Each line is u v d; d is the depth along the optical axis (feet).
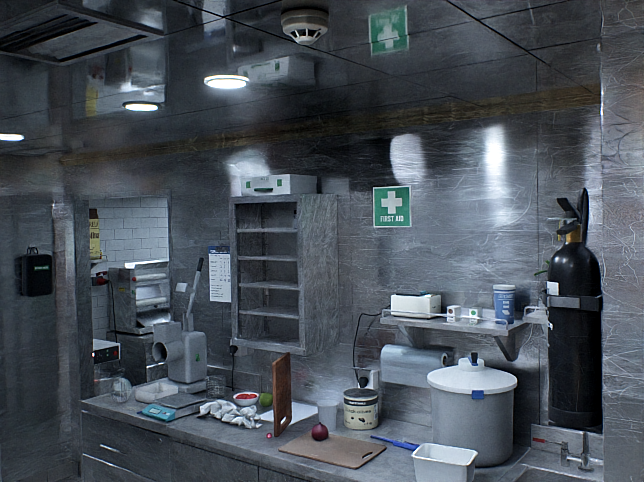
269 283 10.336
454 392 7.681
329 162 10.101
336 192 10.039
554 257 4.636
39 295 13.930
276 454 8.225
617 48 4.220
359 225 9.798
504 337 8.053
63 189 14.732
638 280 4.193
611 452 4.332
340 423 9.413
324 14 4.364
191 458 9.161
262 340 10.419
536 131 8.112
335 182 10.044
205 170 11.828
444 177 8.908
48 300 14.430
